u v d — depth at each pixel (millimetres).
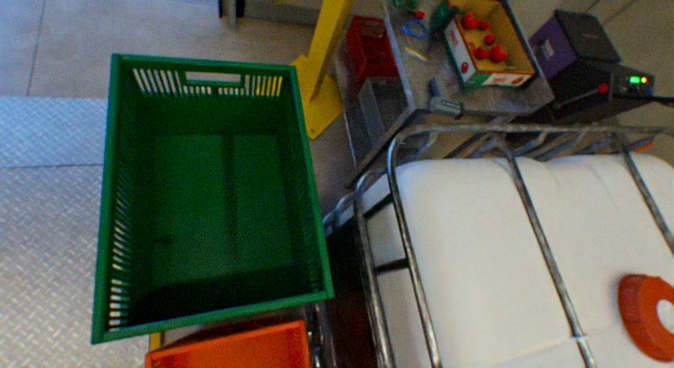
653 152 2664
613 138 1002
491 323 625
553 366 630
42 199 1421
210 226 782
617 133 990
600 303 727
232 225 799
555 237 761
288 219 838
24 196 1405
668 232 881
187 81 667
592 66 1813
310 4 2206
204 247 760
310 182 596
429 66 1242
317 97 2129
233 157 867
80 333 1289
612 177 918
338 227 1032
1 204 1369
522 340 631
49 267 1338
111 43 1840
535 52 2134
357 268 833
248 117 825
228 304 730
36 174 1450
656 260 840
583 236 791
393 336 736
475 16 1355
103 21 1876
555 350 646
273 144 918
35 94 1611
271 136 926
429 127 725
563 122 2071
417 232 690
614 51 2011
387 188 769
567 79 1947
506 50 1384
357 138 1846
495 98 1292
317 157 1971
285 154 817
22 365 1203
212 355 927
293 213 766
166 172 798
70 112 1620
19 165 1445
